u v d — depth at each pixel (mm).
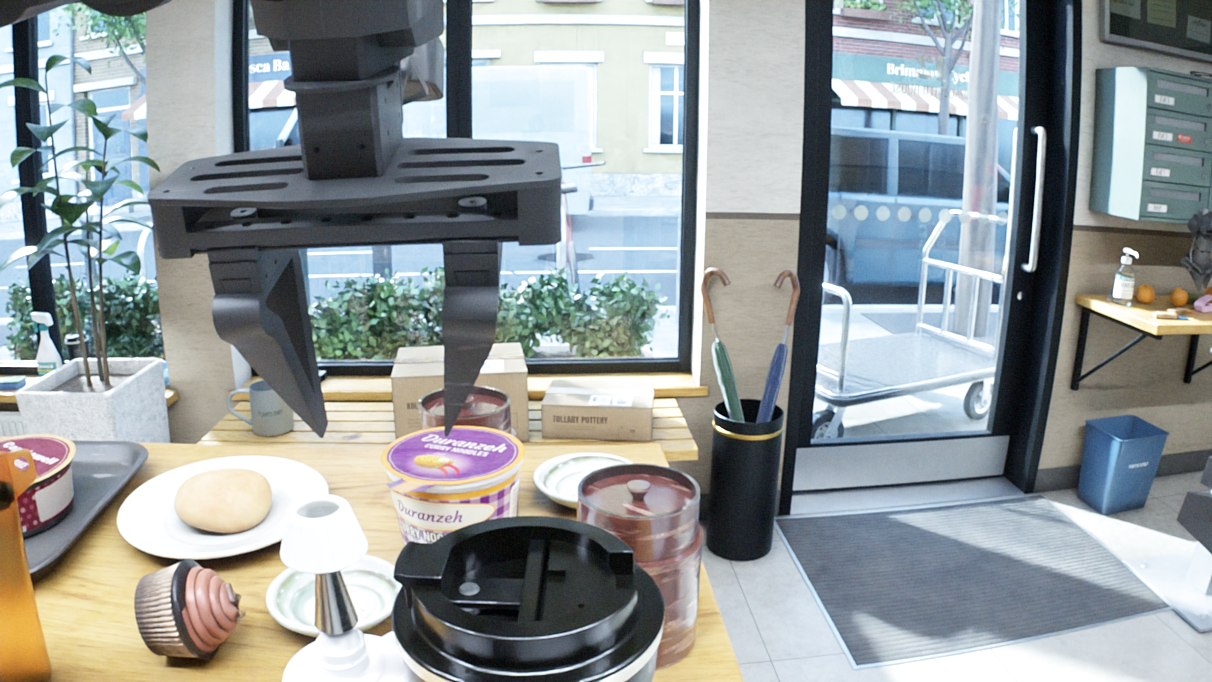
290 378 285
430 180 254
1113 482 2387
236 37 2189
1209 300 2216
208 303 2251
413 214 261
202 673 412
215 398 2328
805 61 2207
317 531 261
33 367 2390
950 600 2020
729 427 2206
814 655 1830
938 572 2169
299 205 234
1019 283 2594
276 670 425
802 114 2249
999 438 2743
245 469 610
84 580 490
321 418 309
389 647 308
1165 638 1720
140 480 664
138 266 1915
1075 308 2480
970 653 1781
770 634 1927
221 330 258
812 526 2488
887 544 2352
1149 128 2057
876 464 2722
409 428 1999
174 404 2322
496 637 205
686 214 2446
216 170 262
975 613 1946
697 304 2445
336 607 276
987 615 1930
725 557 2302
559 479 688
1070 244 2417
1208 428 2675
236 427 2099
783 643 1886
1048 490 2655
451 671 207
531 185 250
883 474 2735
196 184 249
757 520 2258
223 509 567
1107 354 2538
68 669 392
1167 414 2634
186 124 2108
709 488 2531
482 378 2001
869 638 1878
